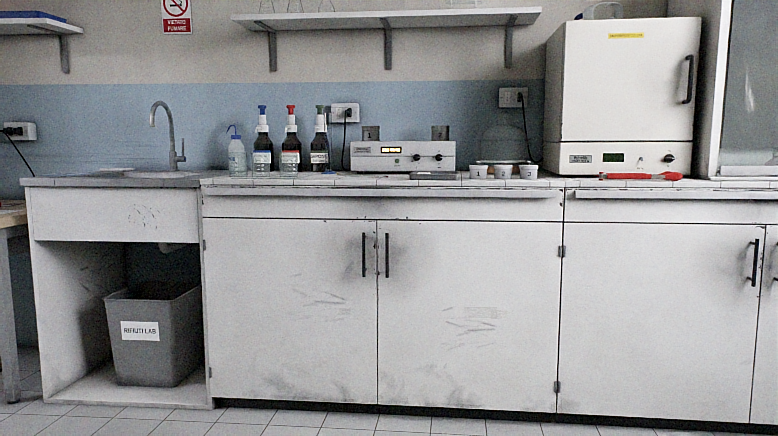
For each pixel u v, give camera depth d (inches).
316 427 85.26
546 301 82.08
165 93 108.98
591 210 79.67
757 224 78.57
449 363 84.86
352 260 84.24
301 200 83.80
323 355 86.76
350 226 83.57
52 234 89.49
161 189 86.63
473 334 83.87
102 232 88.59
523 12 90.87
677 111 82.66
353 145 95.33
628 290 80.65
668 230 78.96
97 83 110.10
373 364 86.12
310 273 85.19
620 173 80.19
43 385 93.30
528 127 102.86
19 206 103.37
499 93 100.50
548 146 95.65
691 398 81.83
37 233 89.73
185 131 109.60
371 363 86.14
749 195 76.28
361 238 83.64
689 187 77.94
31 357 113.30
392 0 102.30
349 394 87.19
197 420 87.58
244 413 89.69
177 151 110.31
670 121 82.94
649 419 84.88
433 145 93.95
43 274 92.04
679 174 79.07
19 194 114.93
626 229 79.53
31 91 111.70
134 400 92.60
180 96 108.76
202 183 85.01
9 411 91.05
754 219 77.61
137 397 93.66
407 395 86.24
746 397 81.00
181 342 98.09
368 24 99.59
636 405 82.79
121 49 108.69
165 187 86.53
